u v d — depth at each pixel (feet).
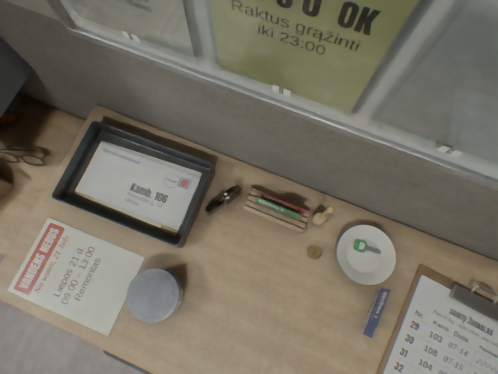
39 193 2.786
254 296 2.054
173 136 2.348
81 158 2.241
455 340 1.965
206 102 1.693
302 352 1.966
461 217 1.745
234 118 1.736
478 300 2.000
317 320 2.014
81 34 1.425
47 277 2.089
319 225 2.170
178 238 2.141
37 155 2.879
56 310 2.035
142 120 2.375
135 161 2.249
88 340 1.993
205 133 2.110
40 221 2.191
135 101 2.082
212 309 2.035
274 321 2.014
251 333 1.997
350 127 1.286
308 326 2.005
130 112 2.318
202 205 2.212
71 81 2.213
